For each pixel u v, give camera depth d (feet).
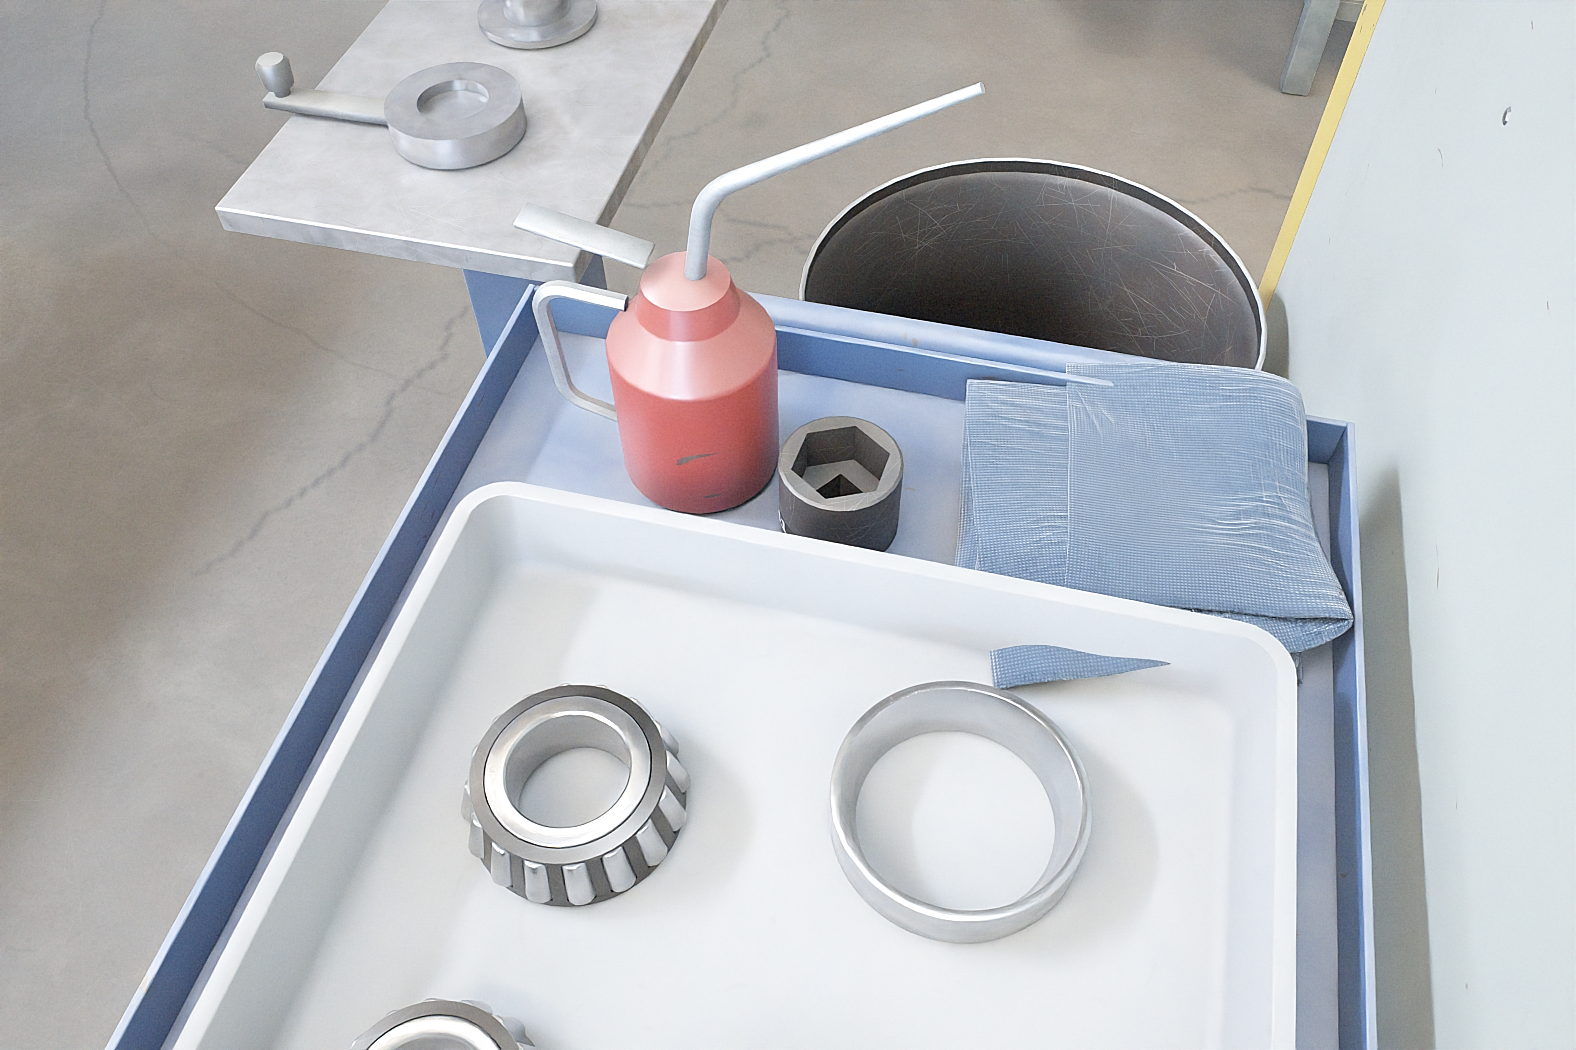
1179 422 2.034
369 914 1.632
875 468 1.996
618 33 3.196
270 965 1.496
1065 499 1.956
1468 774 1.576
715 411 1.860
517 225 1.782
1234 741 1.764
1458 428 1.843
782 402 2.210
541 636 1.898
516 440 2.158
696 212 1.703
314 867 1.563
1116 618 1.744
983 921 1.539
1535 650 1.454
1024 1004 1.558
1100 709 1.816
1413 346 2.130
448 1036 1.445
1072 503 1.941
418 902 1.642
